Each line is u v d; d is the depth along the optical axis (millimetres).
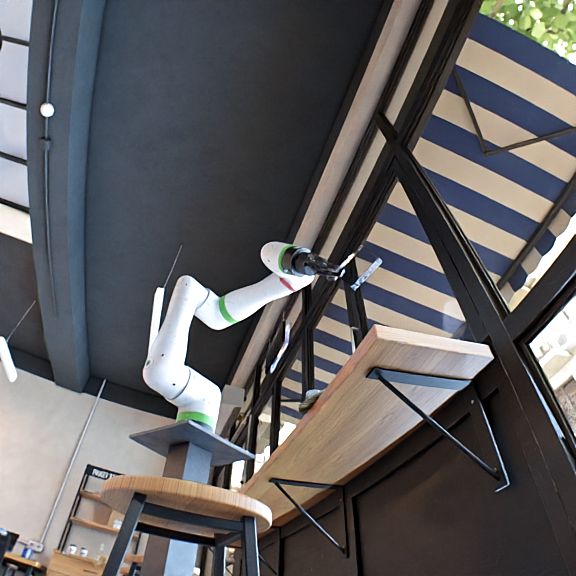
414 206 1383
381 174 1815
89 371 4628
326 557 1063
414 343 711
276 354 2787
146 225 3301
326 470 1063
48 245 3025
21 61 2980
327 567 1027
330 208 2570
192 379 1127
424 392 803
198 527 587
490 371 739
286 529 1441
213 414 1108
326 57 2532
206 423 1061
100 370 4600
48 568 2378
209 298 1472
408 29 1958
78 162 2819
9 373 3458
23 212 3759
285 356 2523
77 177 2882
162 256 3479
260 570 1561
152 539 754
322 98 2684
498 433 660
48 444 3667
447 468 755
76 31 2138
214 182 3059
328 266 1096
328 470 1063
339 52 2510
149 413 4560
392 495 902
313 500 1250
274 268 1276
